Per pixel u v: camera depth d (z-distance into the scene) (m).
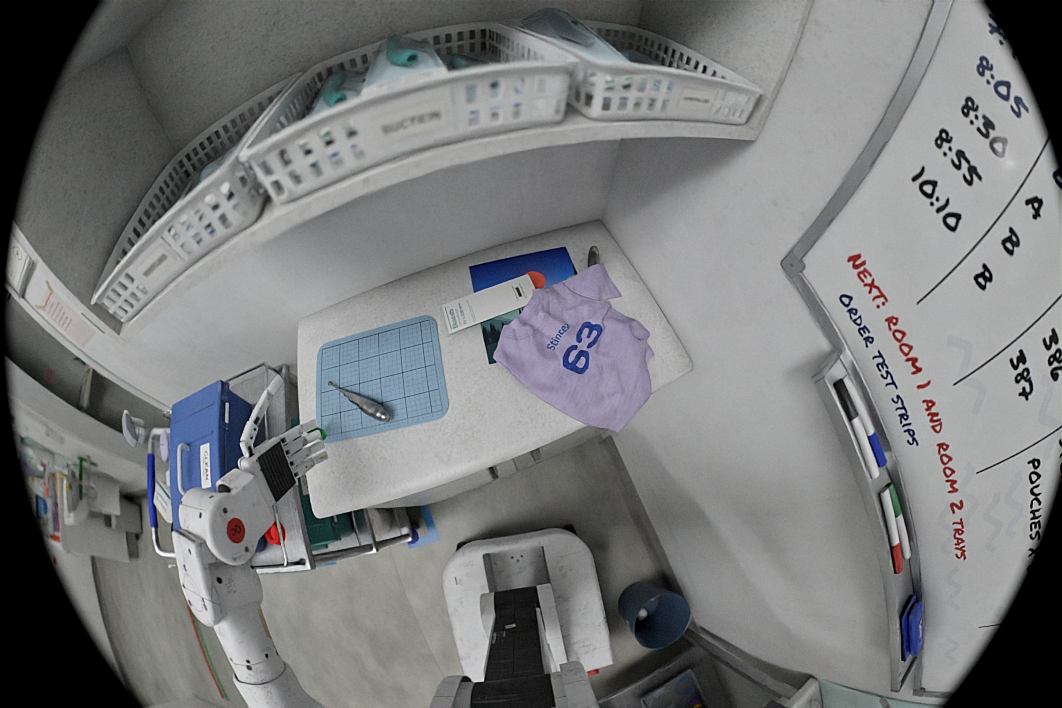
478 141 0.199
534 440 0.514
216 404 0.381
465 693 0.222
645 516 1.103
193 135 0.182
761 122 0.271
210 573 0.120
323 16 0.192
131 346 0.276
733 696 0.527
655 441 0.874
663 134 0.253
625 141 0.578
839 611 0.222
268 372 0.554
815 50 0.159
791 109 0.233
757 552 0.478
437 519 1.146
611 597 1.006
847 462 0.268
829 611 0.246
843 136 0.185
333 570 0.944
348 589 0.912
